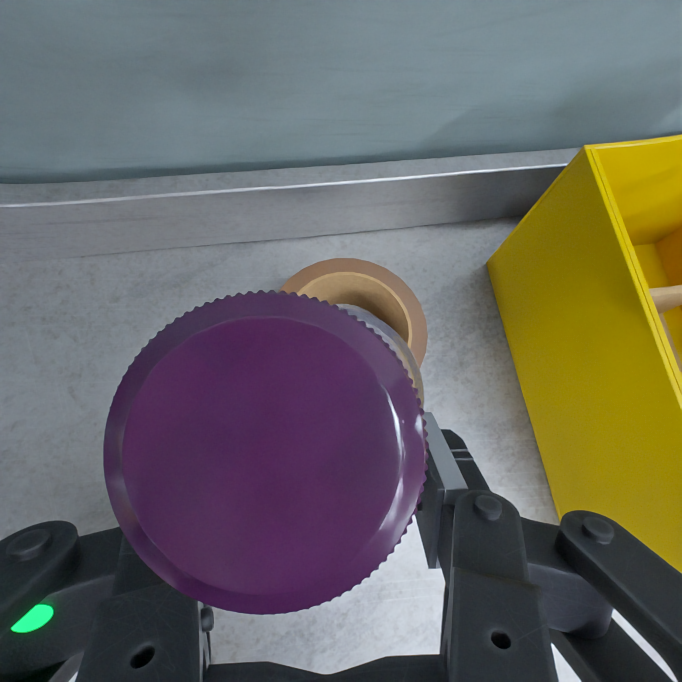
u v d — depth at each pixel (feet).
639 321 0.655
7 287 0.953
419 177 0.922
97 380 0.922
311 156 0.917
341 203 0.958
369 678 0.181
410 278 1.072
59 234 0.897
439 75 0.777
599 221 0.705
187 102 0.742
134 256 1.005
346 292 0.969
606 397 0.748
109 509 0.858
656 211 0.981
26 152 0.794
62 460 0.873
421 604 0.876
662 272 1.146
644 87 0.906
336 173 0.897
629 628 0.910
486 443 0.980
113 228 0.908
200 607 0.198
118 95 0.710
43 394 0.902
